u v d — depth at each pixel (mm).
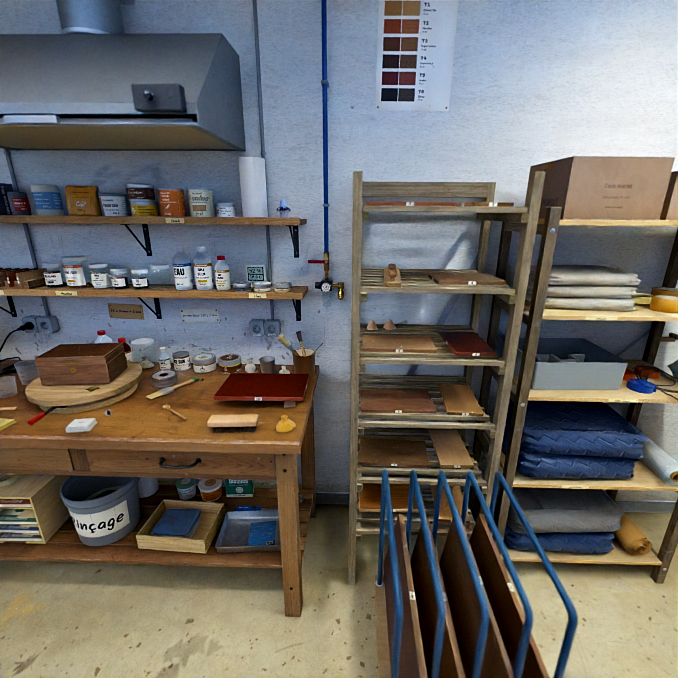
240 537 1698
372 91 1526
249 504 1893
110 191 1676
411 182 1569
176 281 1662
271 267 1762
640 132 1544
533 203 1176
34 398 1389
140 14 1467
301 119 1565
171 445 1262
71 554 1612
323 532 1981
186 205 1686
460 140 1573
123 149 1617
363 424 1454
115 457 1348
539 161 1589
